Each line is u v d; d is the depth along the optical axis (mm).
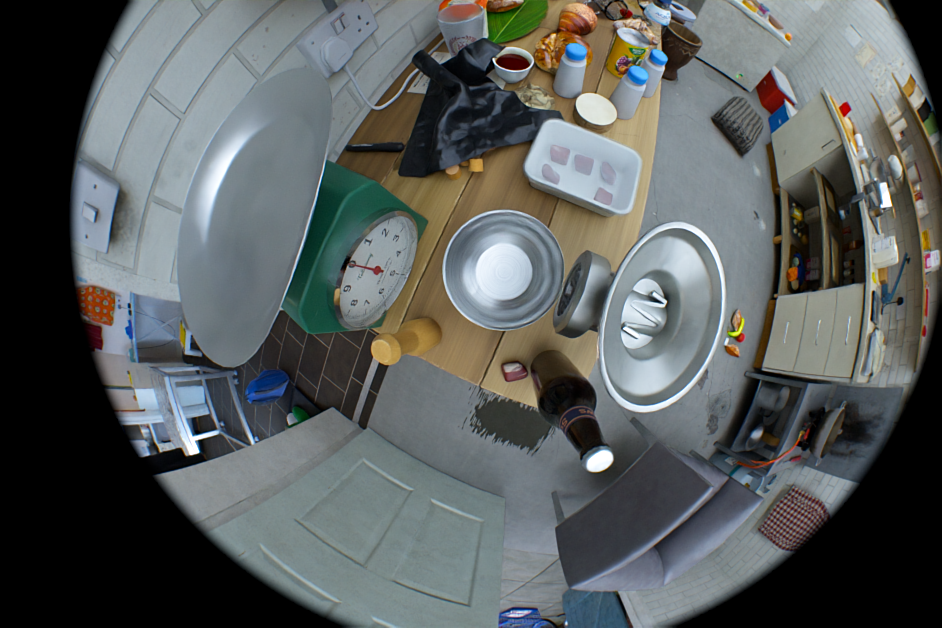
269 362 1039
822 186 806
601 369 150
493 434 985
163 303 740
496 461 930
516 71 420
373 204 236
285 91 157
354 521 322
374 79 442
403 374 1082
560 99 465
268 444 423
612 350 172
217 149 144
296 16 201
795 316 771
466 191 410
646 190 406
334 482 463
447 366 331
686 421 932
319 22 243
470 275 364
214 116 155
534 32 540
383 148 422
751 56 1310
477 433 987
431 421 1004
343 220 198
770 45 1057
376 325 321
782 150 1206
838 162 644
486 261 374
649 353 184
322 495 358
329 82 338
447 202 405
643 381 161
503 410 1029
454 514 601
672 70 1553
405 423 994
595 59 507
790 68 1318
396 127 454
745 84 1611
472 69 428
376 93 470
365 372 1075
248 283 134
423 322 307
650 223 1293
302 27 224
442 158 388
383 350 206
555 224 391
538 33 538
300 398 981
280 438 509
